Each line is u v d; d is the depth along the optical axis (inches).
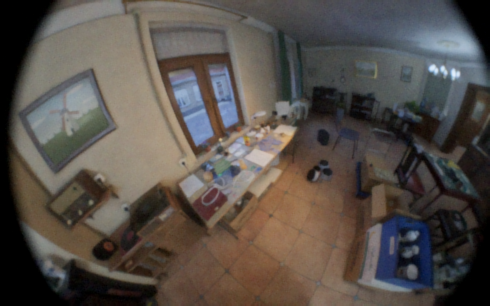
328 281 22.14
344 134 73.28
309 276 26.20
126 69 19.41
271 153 52.14
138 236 20.70
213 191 34.29
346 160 74.26
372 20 28.06
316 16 43.09
